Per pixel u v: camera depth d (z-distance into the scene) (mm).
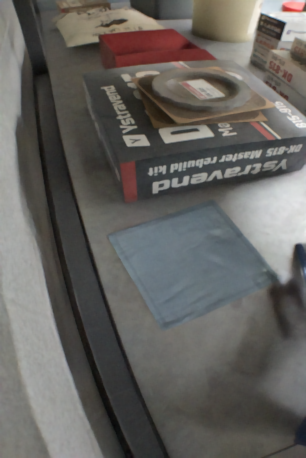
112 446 389
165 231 498
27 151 666
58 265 637
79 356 495
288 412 333
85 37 878
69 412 299
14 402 192
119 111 498
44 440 200
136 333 405
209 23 947
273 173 569
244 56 929
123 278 453
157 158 435
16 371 227
